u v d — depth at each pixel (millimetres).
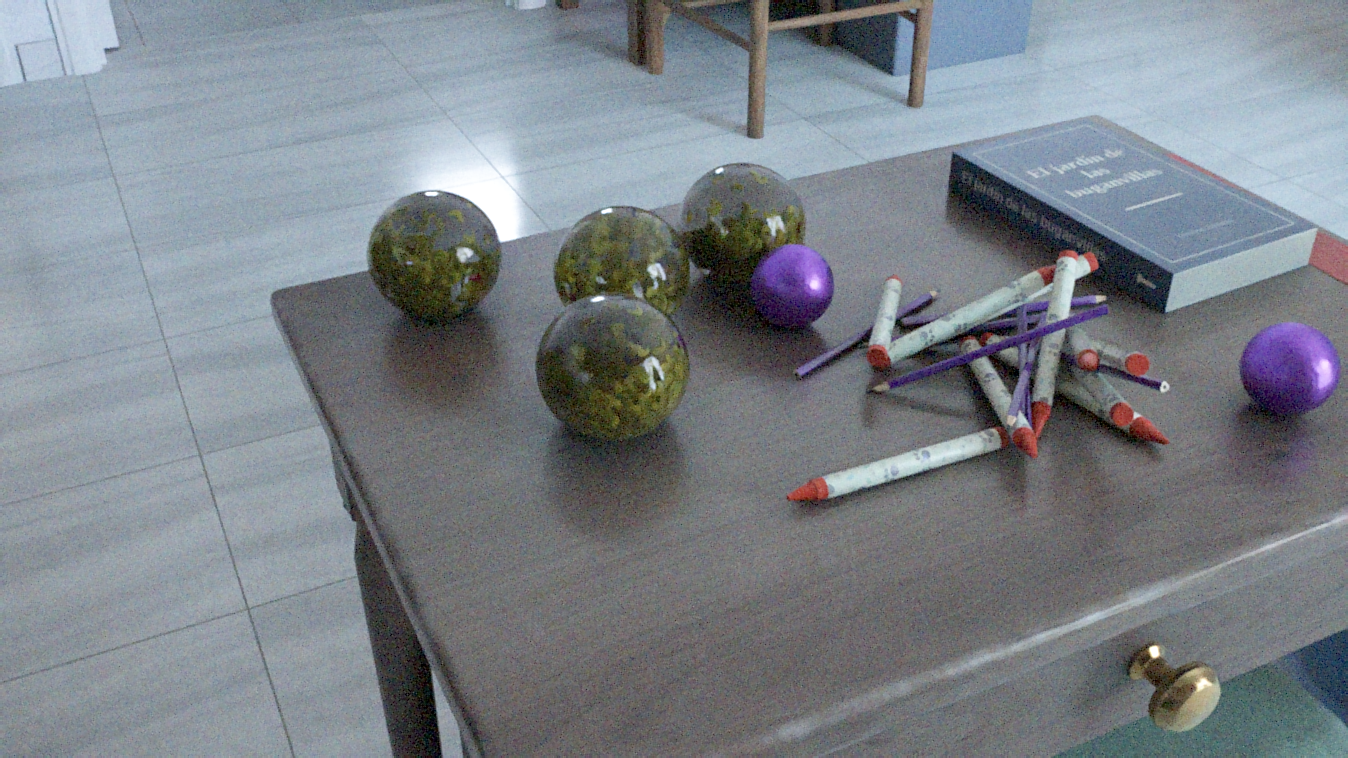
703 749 451
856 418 616
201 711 1258
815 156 2349
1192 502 564
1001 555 535
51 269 1998
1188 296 700
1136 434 598
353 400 629
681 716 463
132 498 1531
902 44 2648
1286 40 2867
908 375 630
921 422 614
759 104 2378
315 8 3060
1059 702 562
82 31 2660
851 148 2378
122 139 2416
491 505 562
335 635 1343
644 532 547
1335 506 561
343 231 2103
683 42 2860
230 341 1823
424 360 659
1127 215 741
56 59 2667
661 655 488
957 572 526
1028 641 497
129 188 2239
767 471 582
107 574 1421
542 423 613
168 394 1713
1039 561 532
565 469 583
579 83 2653
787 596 515
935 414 619
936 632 498
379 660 832
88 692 1278
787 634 497
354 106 2550
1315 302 707
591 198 2205
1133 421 599
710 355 663
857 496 567
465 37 2888
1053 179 781
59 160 2337
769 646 492
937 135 2428
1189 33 2907
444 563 531
